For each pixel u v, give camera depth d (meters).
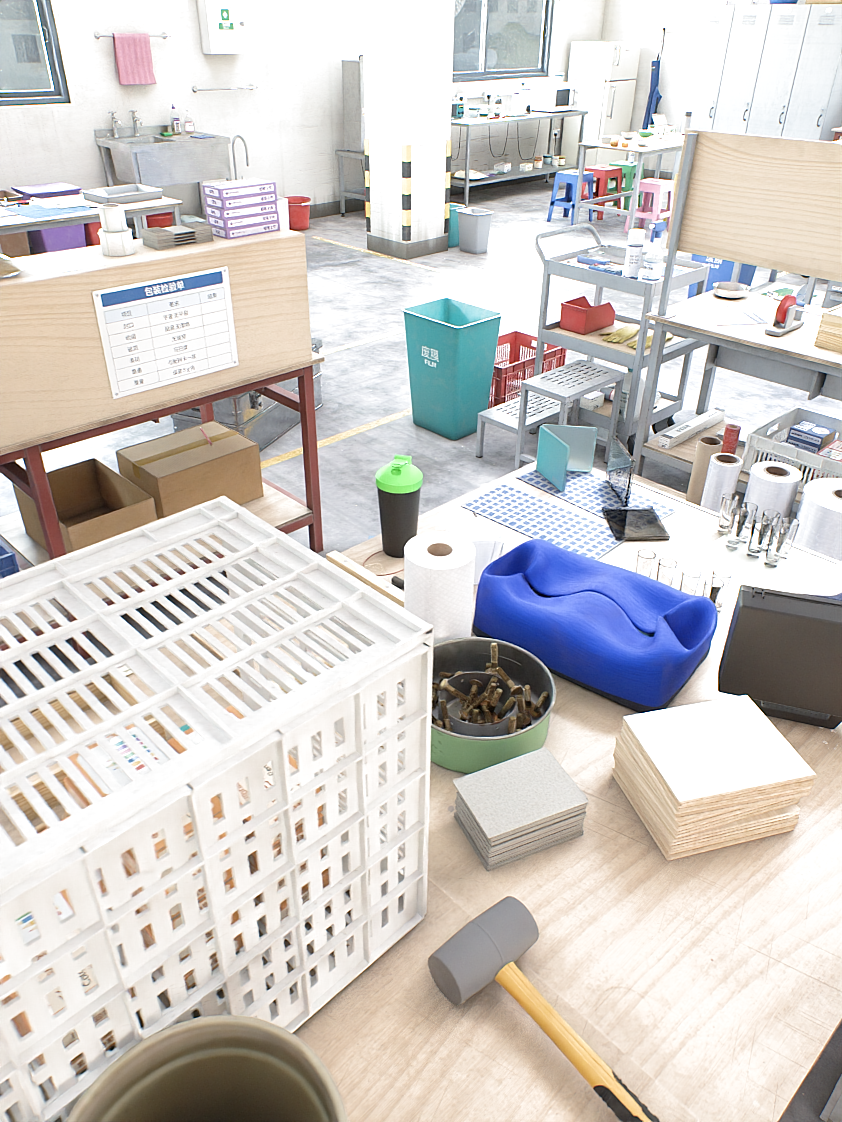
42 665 2.728
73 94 6.671
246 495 3.229
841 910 1.159
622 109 10.260
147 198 5.379
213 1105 0.842
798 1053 1.000
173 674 0.829
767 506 3.094
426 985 1.061
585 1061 0.952
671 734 1.258
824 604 1.354
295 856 0.858
